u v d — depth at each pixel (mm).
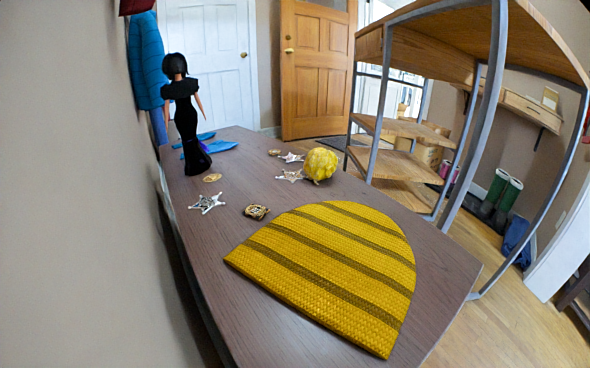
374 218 305
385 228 289
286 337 189
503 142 946
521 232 829
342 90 1879
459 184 343
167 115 343
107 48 177
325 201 340
